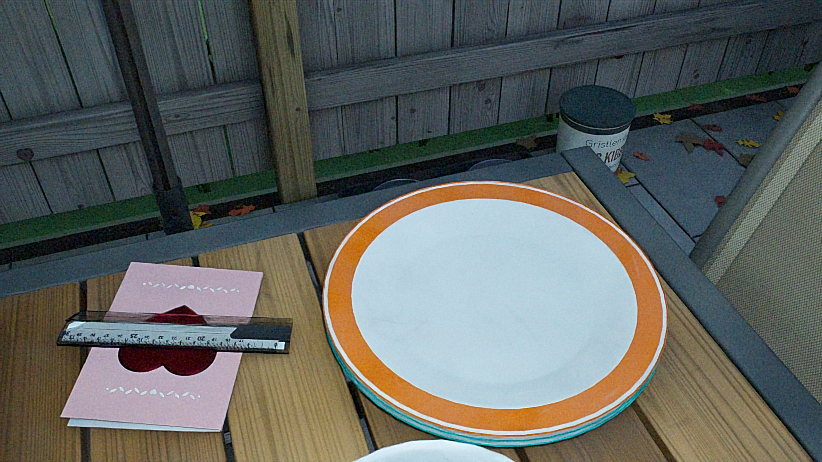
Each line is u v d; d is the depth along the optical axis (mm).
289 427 495
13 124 1521
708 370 530
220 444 485
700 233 1731
